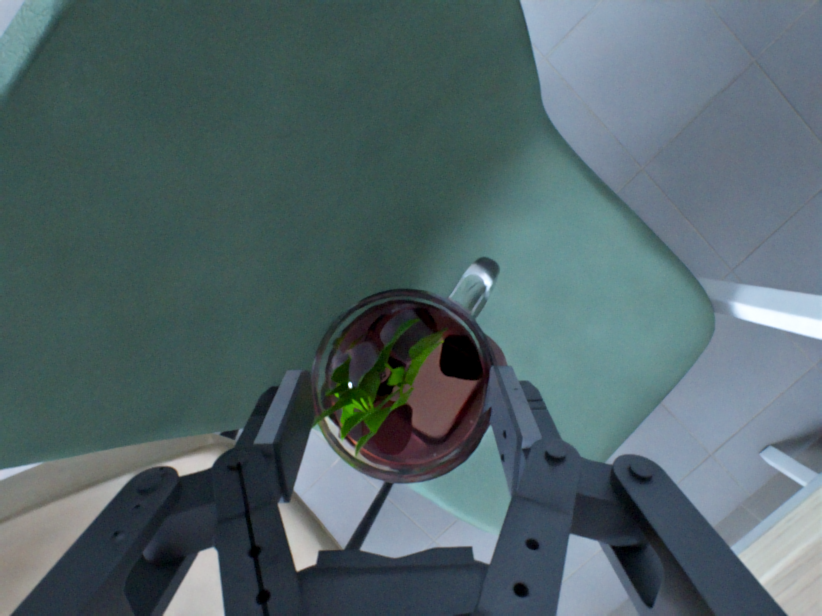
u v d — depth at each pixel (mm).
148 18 141
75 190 161
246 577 73
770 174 981
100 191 170
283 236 325
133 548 85
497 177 499
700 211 991
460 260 531
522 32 330
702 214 992
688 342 550
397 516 1092
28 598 75
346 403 151
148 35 145
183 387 314
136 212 192
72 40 128
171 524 97
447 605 74
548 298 541
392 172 398
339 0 197
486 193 507
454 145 435
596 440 568
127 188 180
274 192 277
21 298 170
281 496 119
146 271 222
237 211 257
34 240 161
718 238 1001
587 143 965
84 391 228
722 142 969
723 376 1050
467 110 391
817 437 1077
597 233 523
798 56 945
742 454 1081
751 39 938
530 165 498
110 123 155
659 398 568
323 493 1079
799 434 1075
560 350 550
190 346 300
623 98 952
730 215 993
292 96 224
